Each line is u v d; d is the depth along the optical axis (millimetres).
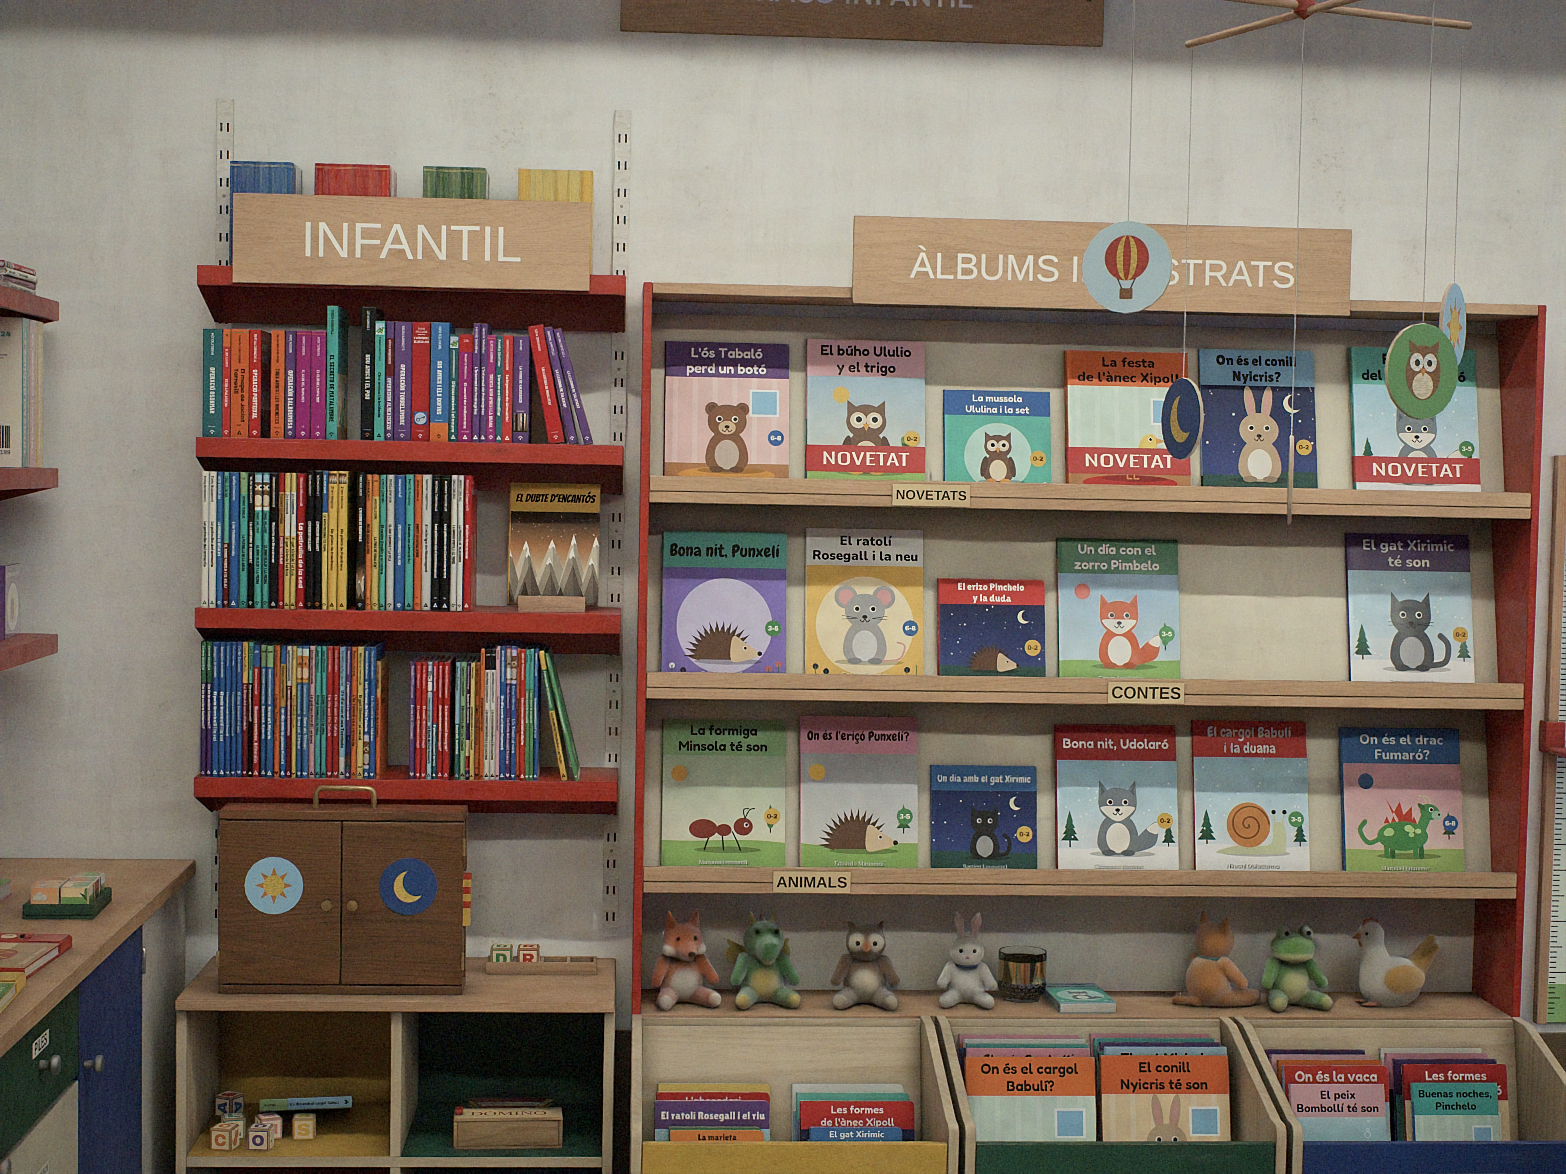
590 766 4404
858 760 4372
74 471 4310
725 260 4368
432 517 4152
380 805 4122
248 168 4153
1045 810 4400
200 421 4320
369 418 4137
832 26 4341
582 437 4161
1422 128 4442
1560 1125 4091
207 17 4280
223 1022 4362
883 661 4339
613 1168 4437
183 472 4323
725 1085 4178
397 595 4152
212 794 4141
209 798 4289
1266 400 4392
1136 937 4492
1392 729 4452
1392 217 4448
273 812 4037
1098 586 4390
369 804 4131
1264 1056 4129
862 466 4309
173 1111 4256
